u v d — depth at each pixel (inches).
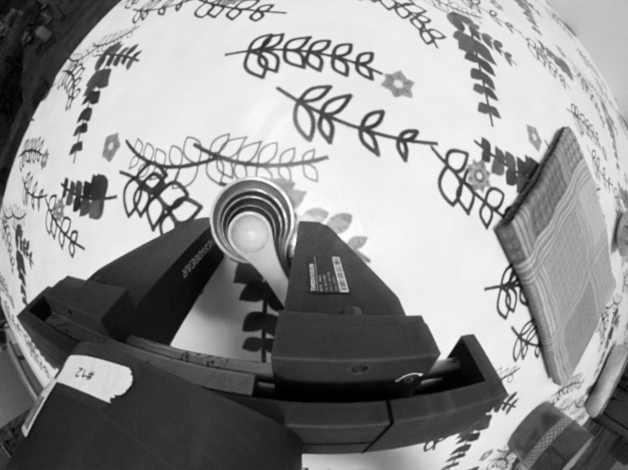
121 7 4.52
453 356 1.98
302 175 5.01
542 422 4.50
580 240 4.68
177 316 2.95
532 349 5.31
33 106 36.05
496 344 5.26
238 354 5.18
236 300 5.12
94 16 34.69
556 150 4.44
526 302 5.22
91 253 5.03
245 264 5.08
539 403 5.50
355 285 2.76
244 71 4.88
